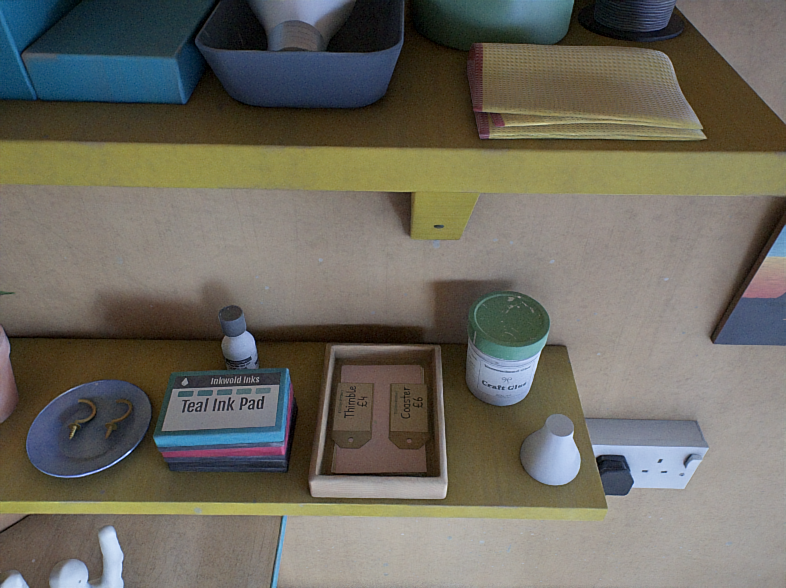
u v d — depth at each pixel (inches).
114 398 22.26
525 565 38.32
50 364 23.76
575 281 22.59
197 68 11.79
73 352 24.22
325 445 20.80
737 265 21.99
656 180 10.56
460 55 13.07
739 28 16.54
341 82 10.57
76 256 22.09
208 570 30.12
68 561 24.67
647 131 10.40
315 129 10.65
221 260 22.12
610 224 20.85
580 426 21.89
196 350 24.35
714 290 22.81
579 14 14.68
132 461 20.70
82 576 24.71
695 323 23.97
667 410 27.67
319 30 11.05
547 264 22.06
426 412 21.68
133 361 23.90
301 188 10.75
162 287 23.04
